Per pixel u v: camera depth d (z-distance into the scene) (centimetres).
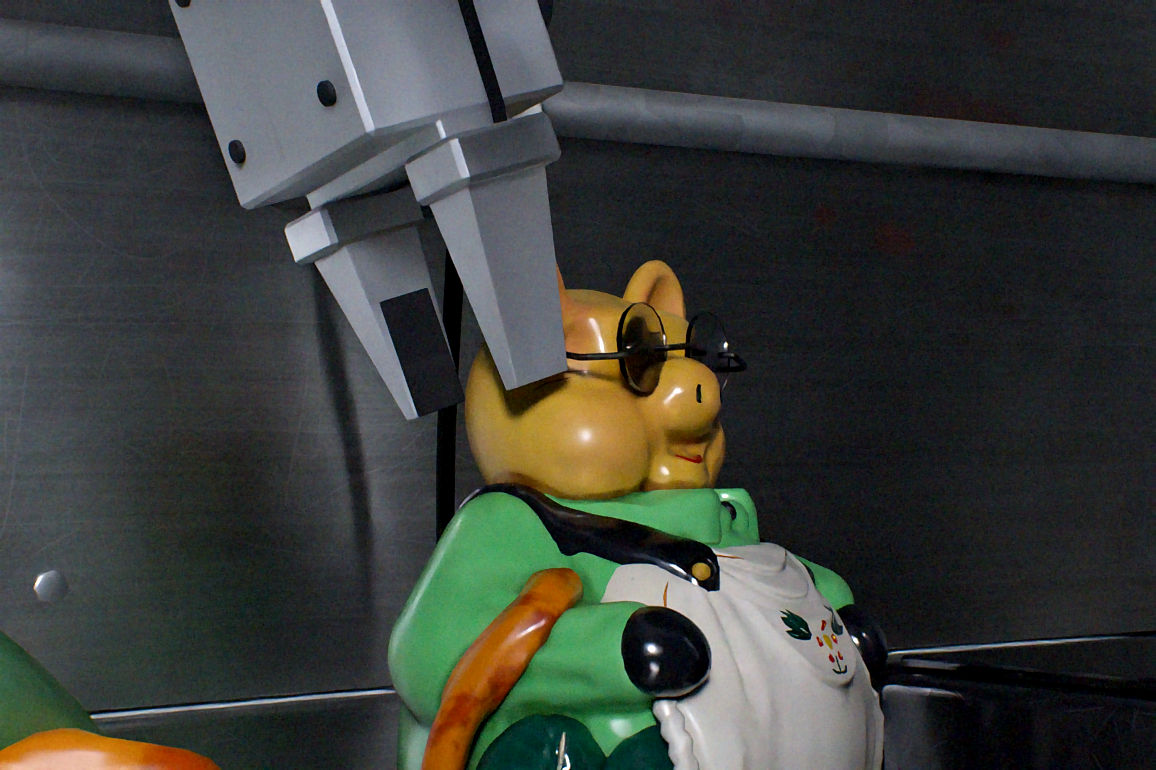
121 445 60.0
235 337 62.1
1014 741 50.1
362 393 64.2
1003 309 78.9
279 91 46.9
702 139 69.9
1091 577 80.2
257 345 62.5
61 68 58.1
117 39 59.0
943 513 76.5
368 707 62.2
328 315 63.8
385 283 50.6
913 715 53.7
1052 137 78.3
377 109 44.3
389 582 64.2
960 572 76.7
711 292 71.7
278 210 63.2
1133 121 83.4
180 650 60.5
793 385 73.3
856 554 74.1
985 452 77.8
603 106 67.5
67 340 59.4
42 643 58.4
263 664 61.8
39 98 59.6
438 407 50.6
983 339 78.2
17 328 58.7
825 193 74.7
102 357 59.9
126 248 60.6
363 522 63.9
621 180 70.0
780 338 73.1
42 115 59.6
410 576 64.6
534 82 46.8
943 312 77.3
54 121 59.8
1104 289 81.8
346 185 49.4
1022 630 78.1
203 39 49.2
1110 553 80.8
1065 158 78.5
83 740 12.6
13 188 59.0
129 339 60.4
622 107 67.9
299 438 63.0
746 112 70.6
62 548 58.9
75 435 59.3
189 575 60.8
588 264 69.1
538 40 47.0
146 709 60.2
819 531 73.3
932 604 75.8
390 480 64.5
